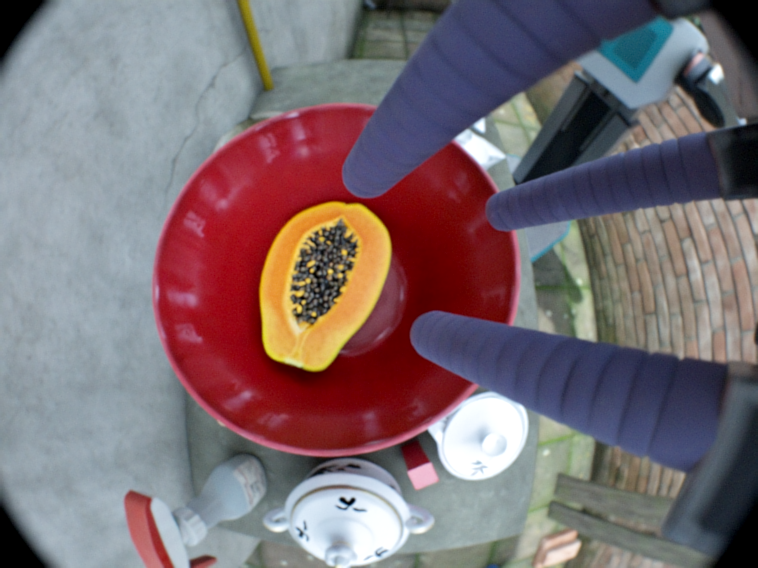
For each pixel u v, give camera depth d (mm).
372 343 299
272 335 231
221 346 213
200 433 265
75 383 114
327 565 812
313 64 464
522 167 993
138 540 65
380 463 267
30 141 51
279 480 255
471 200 220
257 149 230
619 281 1006
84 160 117
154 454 195
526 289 327
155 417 215
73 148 100
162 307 168
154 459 192
